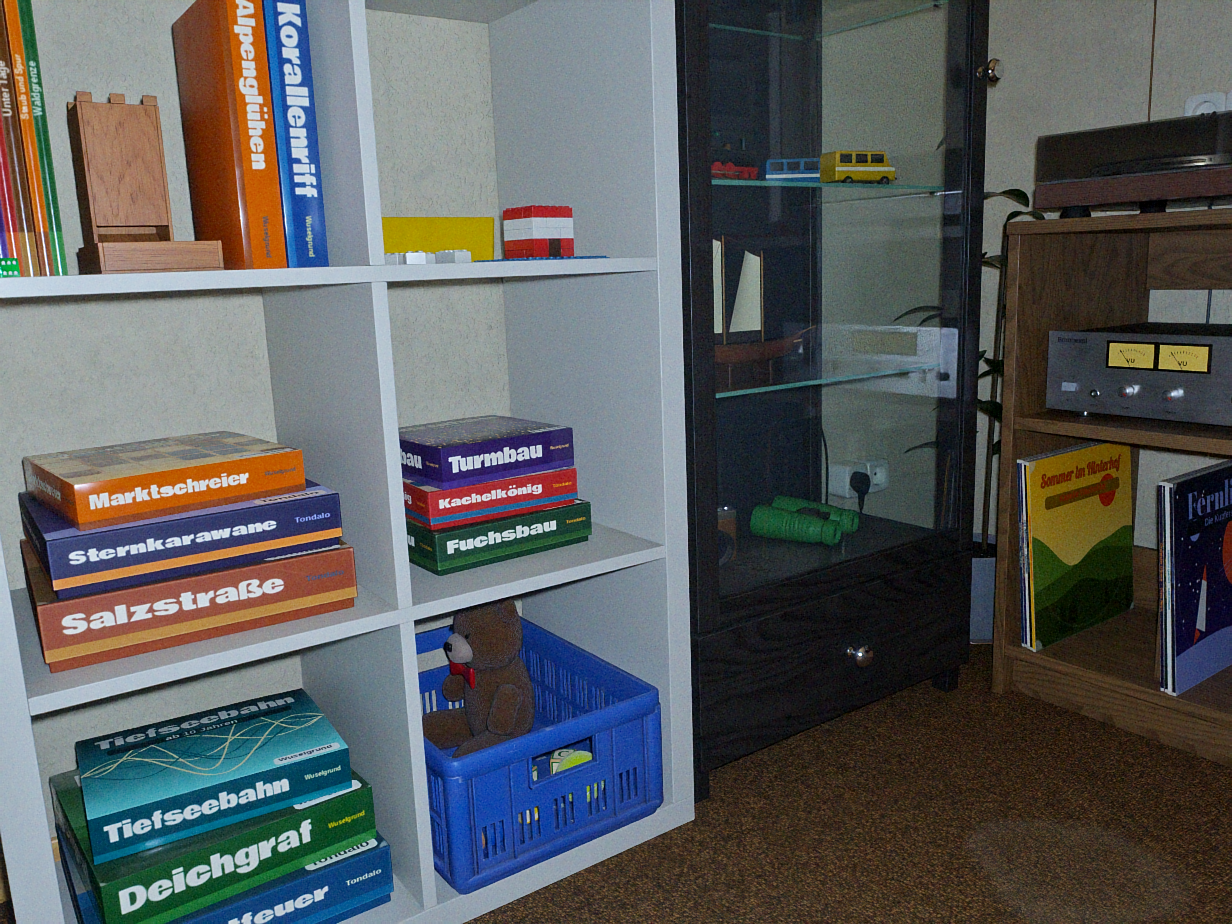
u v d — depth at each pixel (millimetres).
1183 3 1675
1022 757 1450
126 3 1152
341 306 1040
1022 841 1242
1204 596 1462
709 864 1220
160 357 1226
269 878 1039
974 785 1378
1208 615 1472
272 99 966
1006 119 1971
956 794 1357
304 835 1058
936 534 1569
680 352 1199
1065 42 1851
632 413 1246
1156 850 1211
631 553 1200
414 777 1065
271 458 1014
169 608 934
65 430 1175
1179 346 1388
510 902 1161
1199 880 1150
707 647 1303
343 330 1045
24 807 844
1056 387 1550
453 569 1145
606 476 1314
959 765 1434
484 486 1166
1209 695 1425
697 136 1180
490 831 1172
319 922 1065
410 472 1193
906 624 1549
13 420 1142
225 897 1012
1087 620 1692
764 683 1376
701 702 1310
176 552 939
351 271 951
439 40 1381
